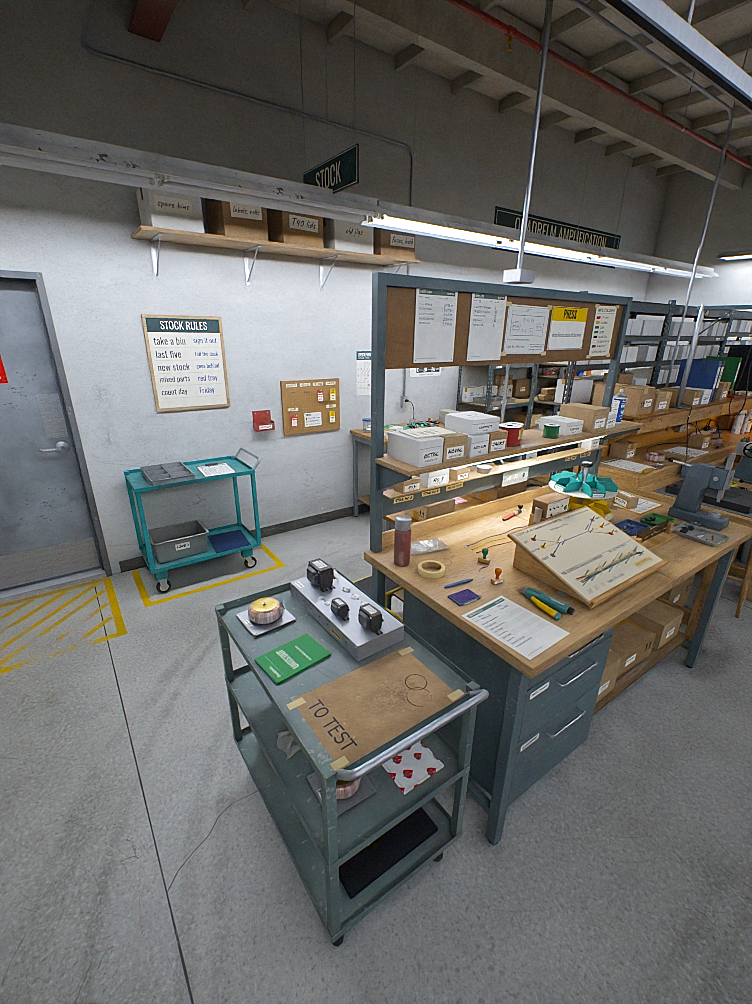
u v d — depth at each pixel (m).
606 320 2.478
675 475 3.125
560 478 2.338
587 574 1.707
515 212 4.721
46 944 1.422
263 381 3.739
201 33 2.829
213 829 1.755
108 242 2.883
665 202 6.167
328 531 4.335
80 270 2.846
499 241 3.497
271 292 3.556
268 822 1.783
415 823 1.591
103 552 3.425
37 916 1.489
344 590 1.729
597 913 1.520
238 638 1.553
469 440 1.836
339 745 1.161
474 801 1.875
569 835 1.754
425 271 4.315
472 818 1.810
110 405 3.165
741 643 2.860
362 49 3.392
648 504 2.591
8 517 3.153
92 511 3.295
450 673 1.410
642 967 1.393
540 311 2.148
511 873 1.628
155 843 1.704
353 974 1.367
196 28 2.808
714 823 1.806
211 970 1.371
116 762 2.016
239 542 3.627
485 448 1.897
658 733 2.207
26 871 1.611
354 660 1.459
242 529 3.869
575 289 5.666
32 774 1.957
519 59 3.168
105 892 1.555
